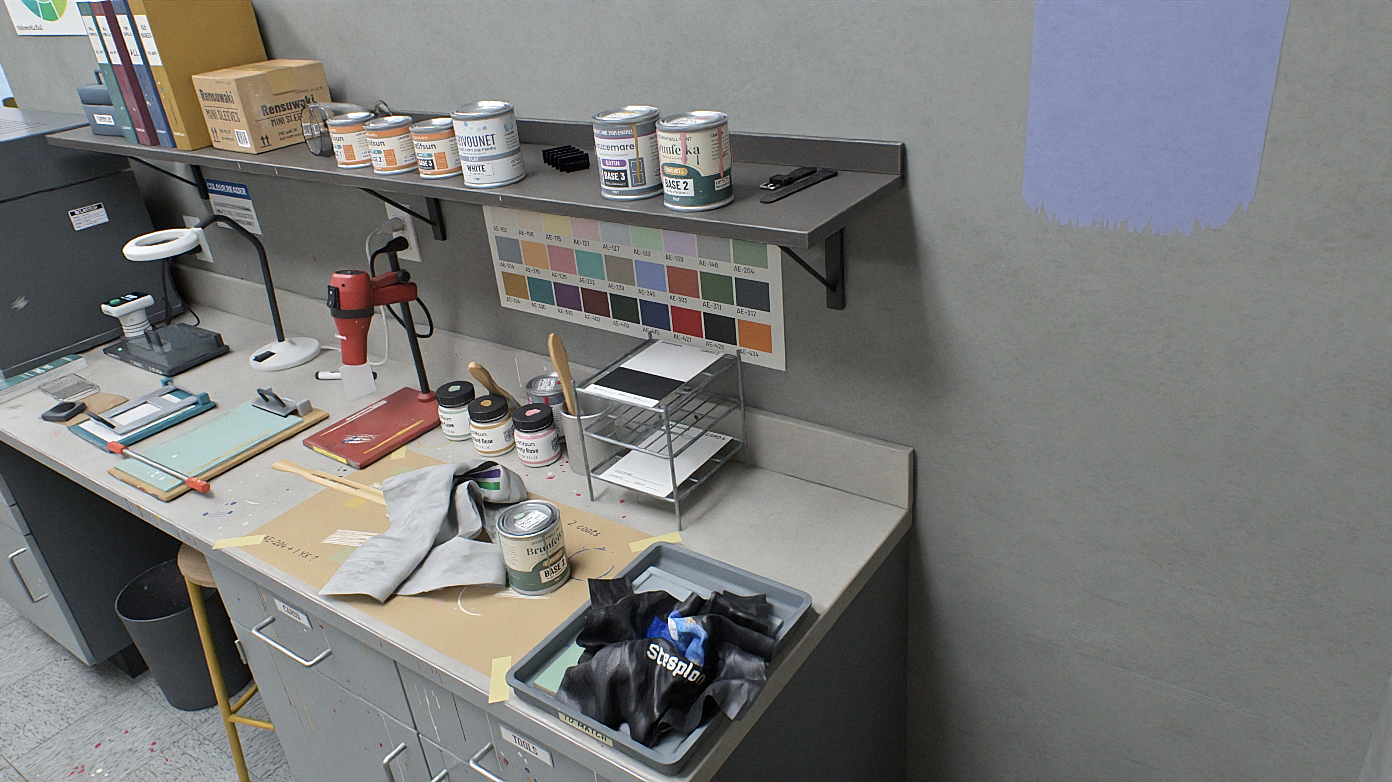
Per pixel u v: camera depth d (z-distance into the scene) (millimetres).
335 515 1520
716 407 1538
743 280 1418
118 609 2322
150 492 1615
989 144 1119
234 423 1803
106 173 2206
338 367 2042
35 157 2084
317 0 1715
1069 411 1204
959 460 1333
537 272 1679
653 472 1447
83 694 2507
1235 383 1072
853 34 1159
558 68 1454
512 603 1286
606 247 1554
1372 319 968
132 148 1831
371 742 1483
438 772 1375
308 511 1538
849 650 1326
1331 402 1023
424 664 1212
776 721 1169
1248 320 1036
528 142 1538
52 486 2284
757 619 1107
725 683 1028
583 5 1376
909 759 1658
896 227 1236
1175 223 1037
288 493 1594
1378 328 968
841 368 1384
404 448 1696
